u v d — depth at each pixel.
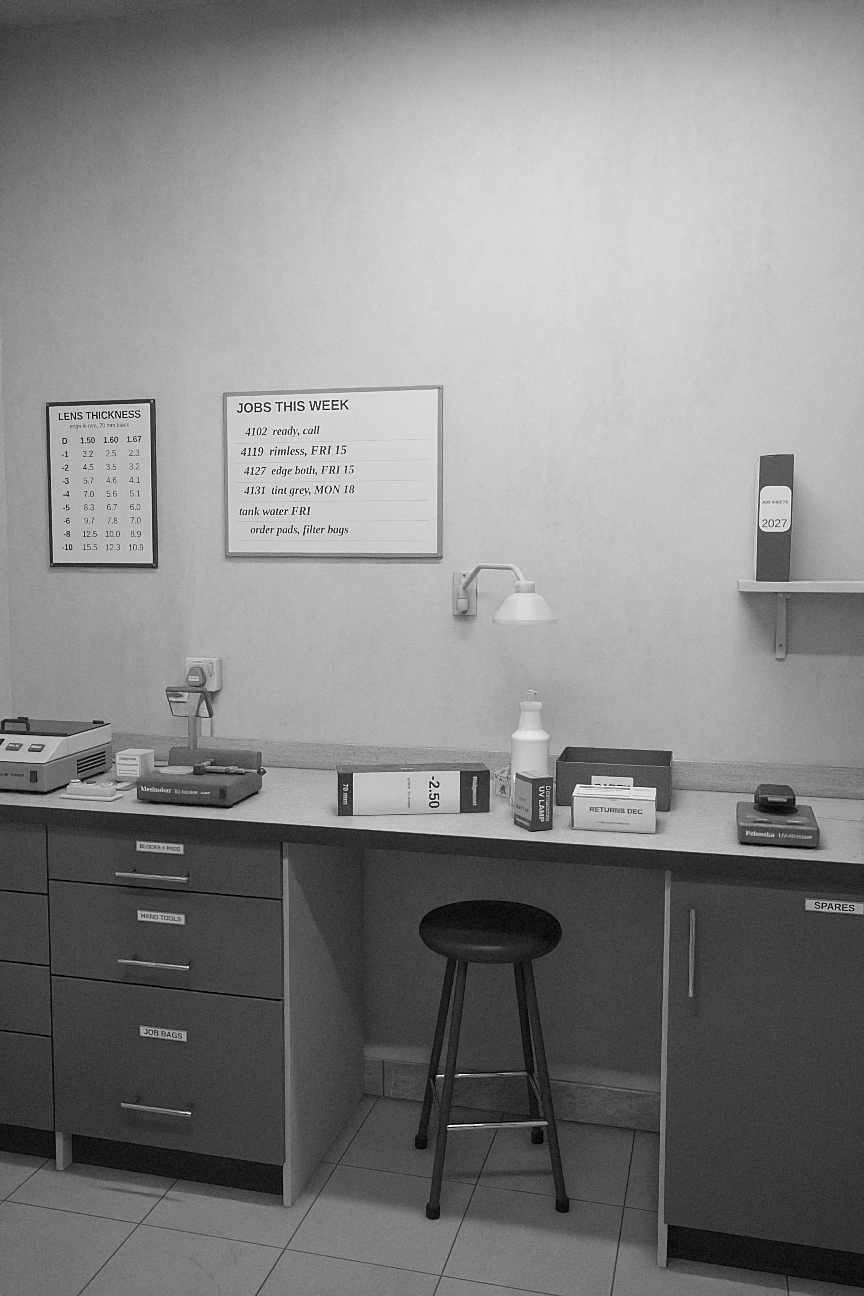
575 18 2.624
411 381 2.793
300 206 2.830
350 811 2.412
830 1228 2.145
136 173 2.936
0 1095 2.605
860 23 2.471
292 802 2.541
